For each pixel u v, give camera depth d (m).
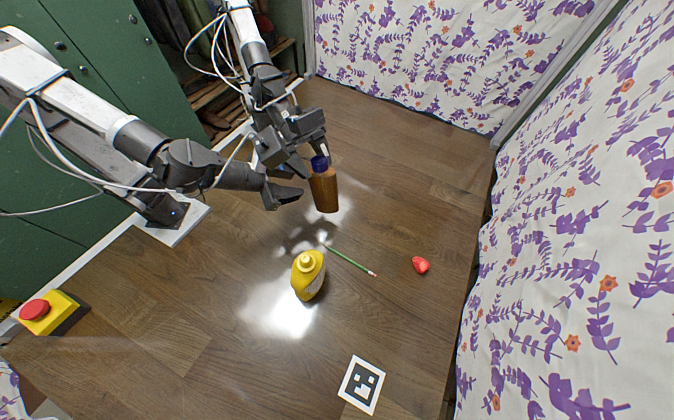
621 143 0.366
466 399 0.466
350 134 0.920
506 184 0.732
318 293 0.595
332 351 0.530
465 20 0.745
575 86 0.594
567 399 0.276
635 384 0.221
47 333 0.478
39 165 0.940
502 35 0.724
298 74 2.533
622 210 0.327
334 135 0.911
